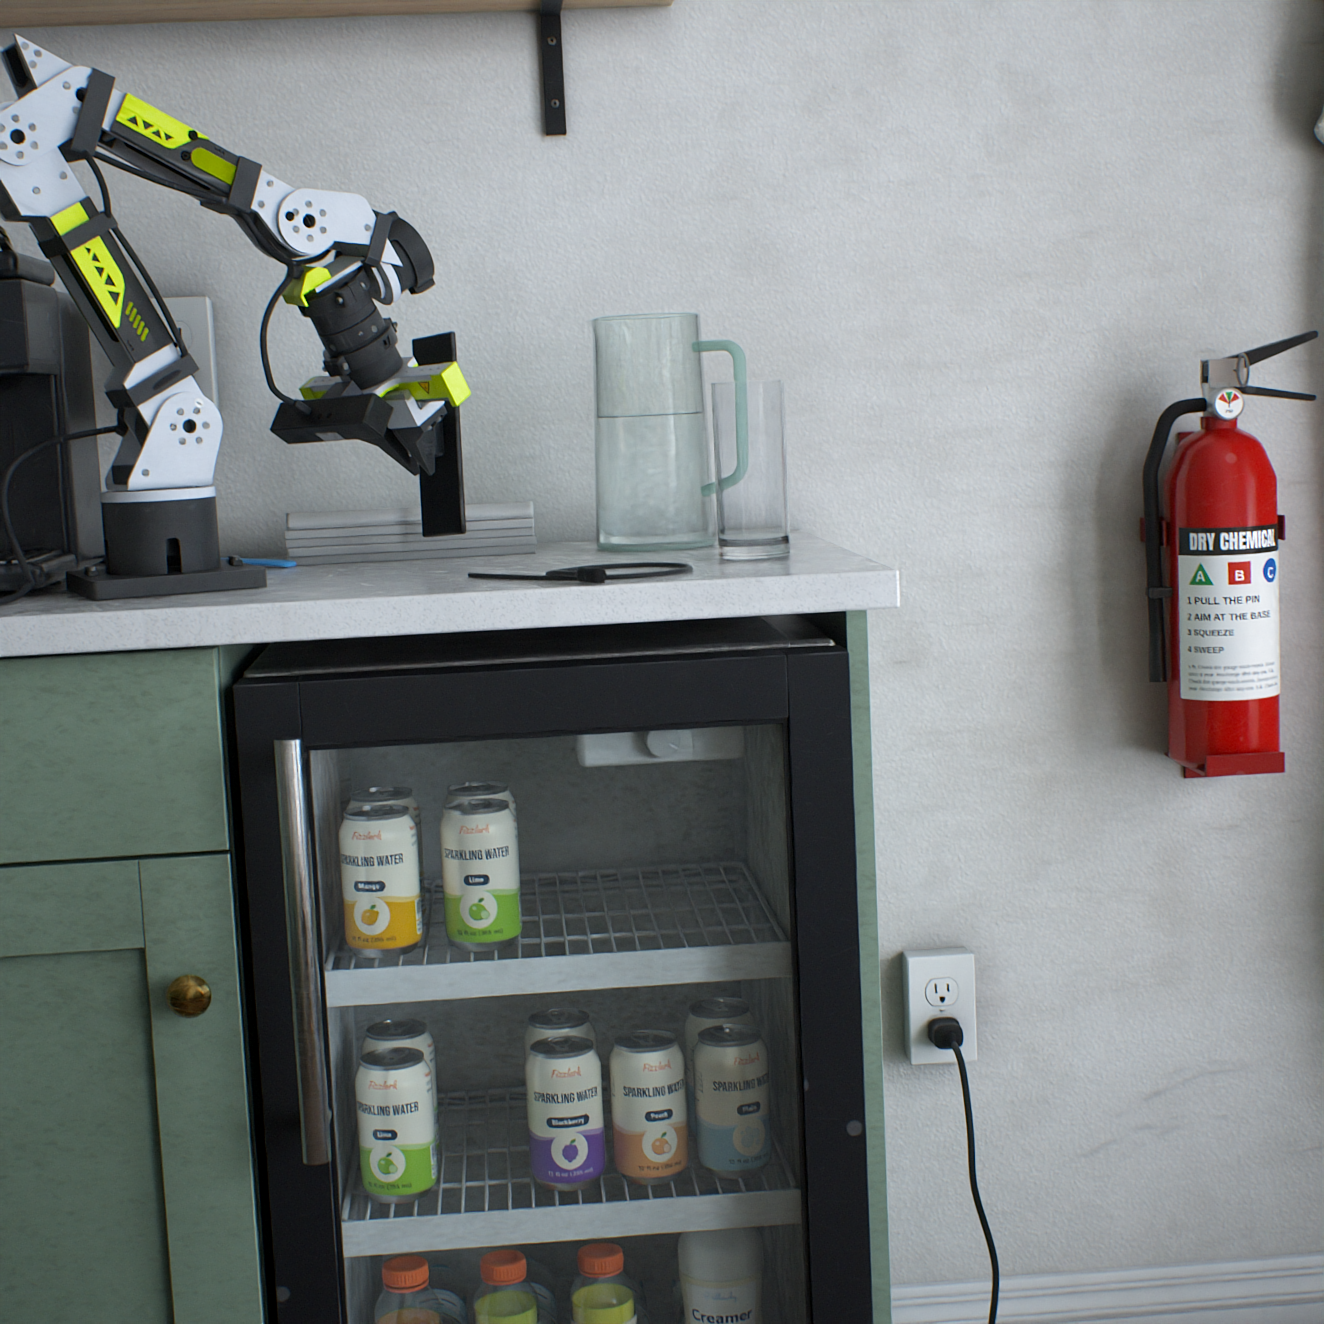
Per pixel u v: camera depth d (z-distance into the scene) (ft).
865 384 7.113
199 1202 5.572
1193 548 6.907
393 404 6.167
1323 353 7.223
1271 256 7.171
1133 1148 7.499
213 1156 5.561
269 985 5.520
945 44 7.004
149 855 5.506
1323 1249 7.599
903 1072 7.400
